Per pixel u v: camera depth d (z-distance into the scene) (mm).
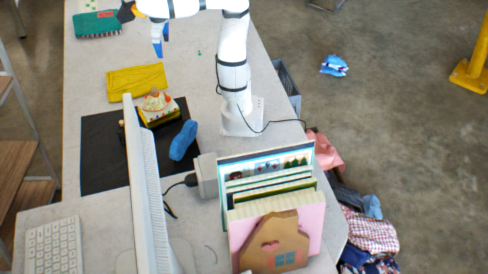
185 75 1948
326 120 2925
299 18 3717
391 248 2097
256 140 1702
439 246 2325
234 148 1672
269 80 1937
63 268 1245
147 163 1103
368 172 2642
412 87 3163
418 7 3870
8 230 2247
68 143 1672
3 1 3795
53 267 1248
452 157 2734
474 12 3836
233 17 1427
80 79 1916
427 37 3574
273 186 1177
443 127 2904
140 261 857
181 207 1414
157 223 996
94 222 1371
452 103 3060
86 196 1434
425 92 3130
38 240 1304
